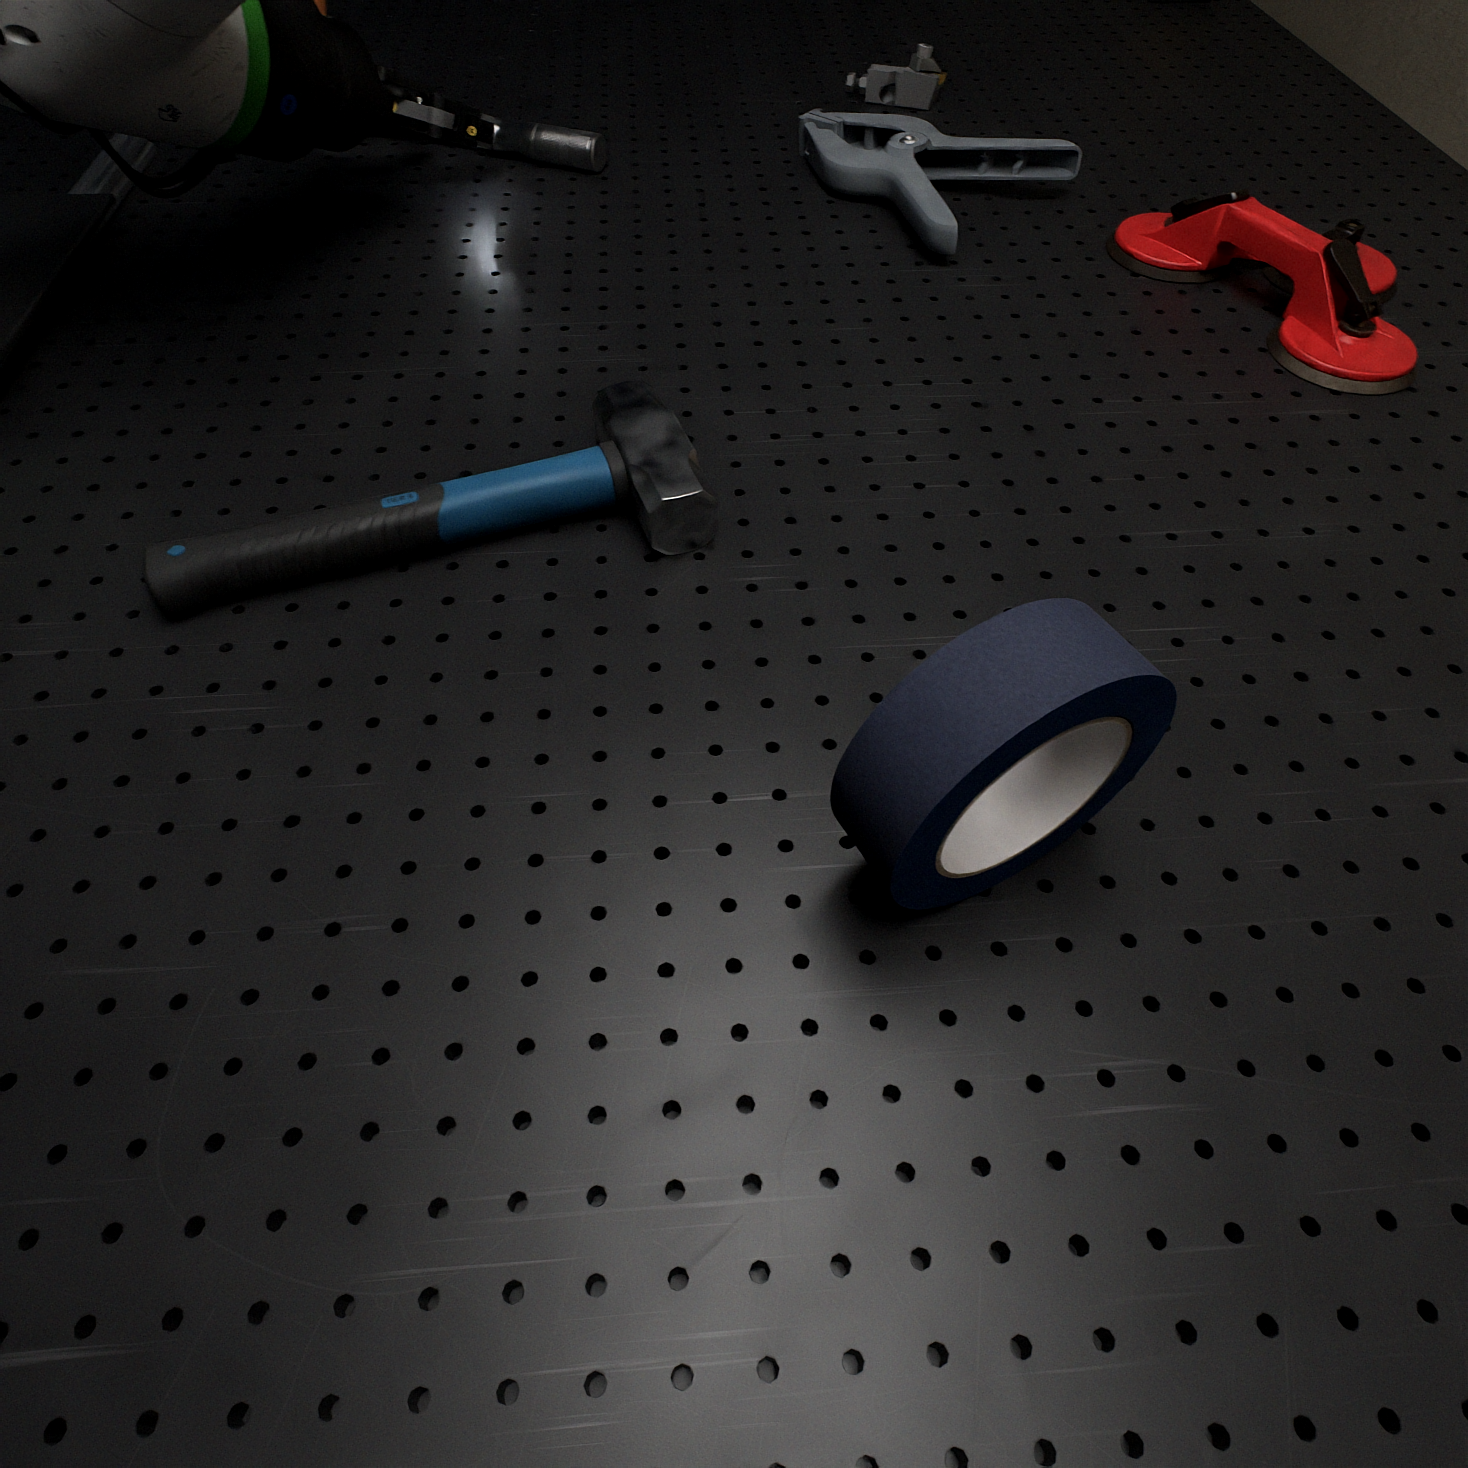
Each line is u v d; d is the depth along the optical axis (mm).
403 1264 292
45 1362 275
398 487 521
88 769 403
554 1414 269
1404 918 368
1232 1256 296
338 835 385
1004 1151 314
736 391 581
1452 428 566
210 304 636
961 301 650
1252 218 621
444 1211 312
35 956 352
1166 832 390
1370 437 559
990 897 371
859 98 870
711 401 574
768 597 472
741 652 449
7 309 579
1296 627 463
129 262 669
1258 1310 287
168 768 404
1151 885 375
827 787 402
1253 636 459
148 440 544
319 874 374
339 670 439
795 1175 309
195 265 668
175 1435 265
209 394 572
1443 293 664
